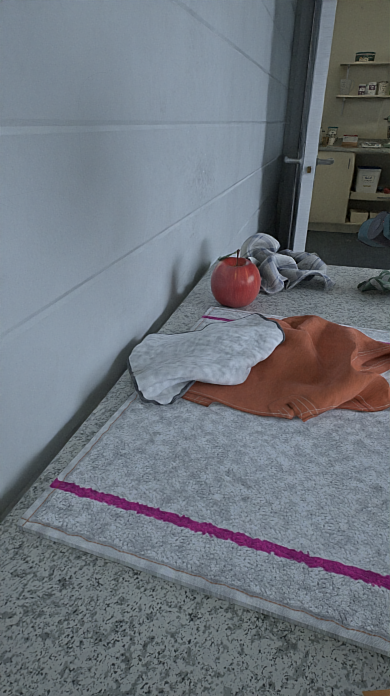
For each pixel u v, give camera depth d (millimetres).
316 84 1432
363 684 242
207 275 871
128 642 259
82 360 473
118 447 404
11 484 378
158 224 648
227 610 277
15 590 286
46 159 367
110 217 494
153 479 369
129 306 581
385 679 245
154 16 539
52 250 392
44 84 353
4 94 312
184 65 668
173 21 601
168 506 344
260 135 1508
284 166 2377
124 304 564
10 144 323
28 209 353
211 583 288
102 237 482
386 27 4837
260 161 1593
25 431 388
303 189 1573
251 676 244
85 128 423
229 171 1089
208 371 476
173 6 594
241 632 265
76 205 421
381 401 466
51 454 439
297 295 779
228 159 1059
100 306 498
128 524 328
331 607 275
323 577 293
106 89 449
